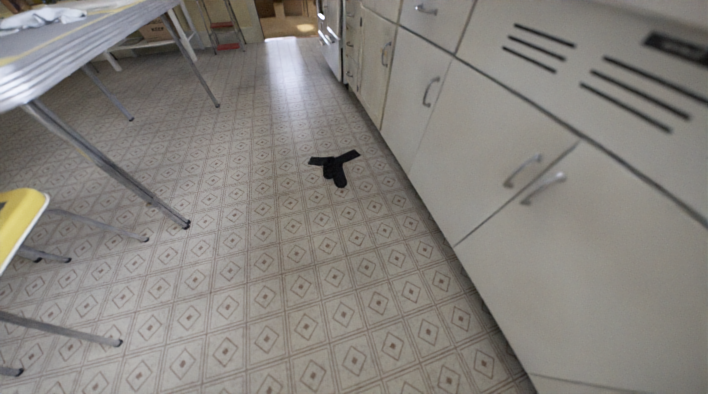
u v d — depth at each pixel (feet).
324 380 2.055
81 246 2.879
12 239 1.503
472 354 2.206
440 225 2.731
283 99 5.773
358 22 3.917
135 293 2.512
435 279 2.727
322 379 2.059
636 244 0.961
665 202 0.838
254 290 2.594
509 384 2.035
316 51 8.504
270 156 4.222
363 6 3.664
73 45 1.591
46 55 1.374
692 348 0.806
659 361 0.923
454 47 1.843
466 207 2.171
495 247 1.895
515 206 1.610
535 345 1.655
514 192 1.593
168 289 2.561
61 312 2.320
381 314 2.455
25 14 1.877
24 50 1.327
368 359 2.174
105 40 1.934
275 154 4.264
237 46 8.237
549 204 1.353
